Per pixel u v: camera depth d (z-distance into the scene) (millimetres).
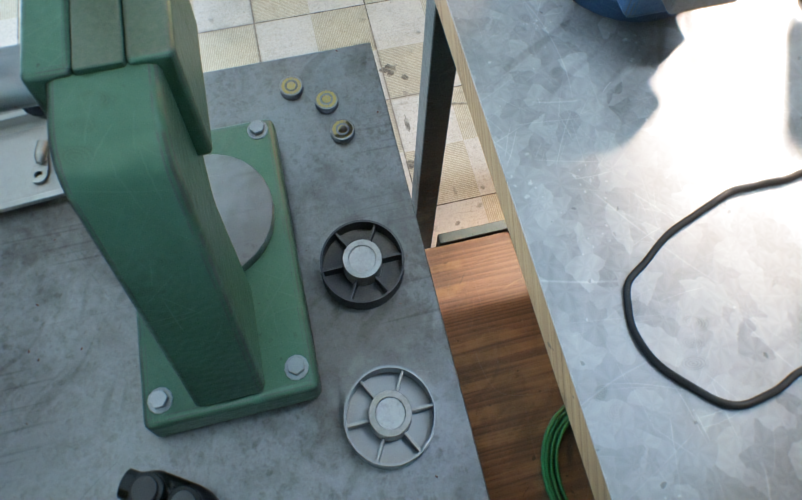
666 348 545
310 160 725
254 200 644
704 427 519
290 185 712
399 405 599
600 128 632
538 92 647
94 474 587
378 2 1880
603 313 555
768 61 671
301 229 691
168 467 591
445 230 1592
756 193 607
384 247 682
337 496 585
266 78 769
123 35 366
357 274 648
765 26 690
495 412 1194
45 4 370
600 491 519
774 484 503
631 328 545
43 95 363
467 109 1738
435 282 1293
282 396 584
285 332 603
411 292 666
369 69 778
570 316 554
